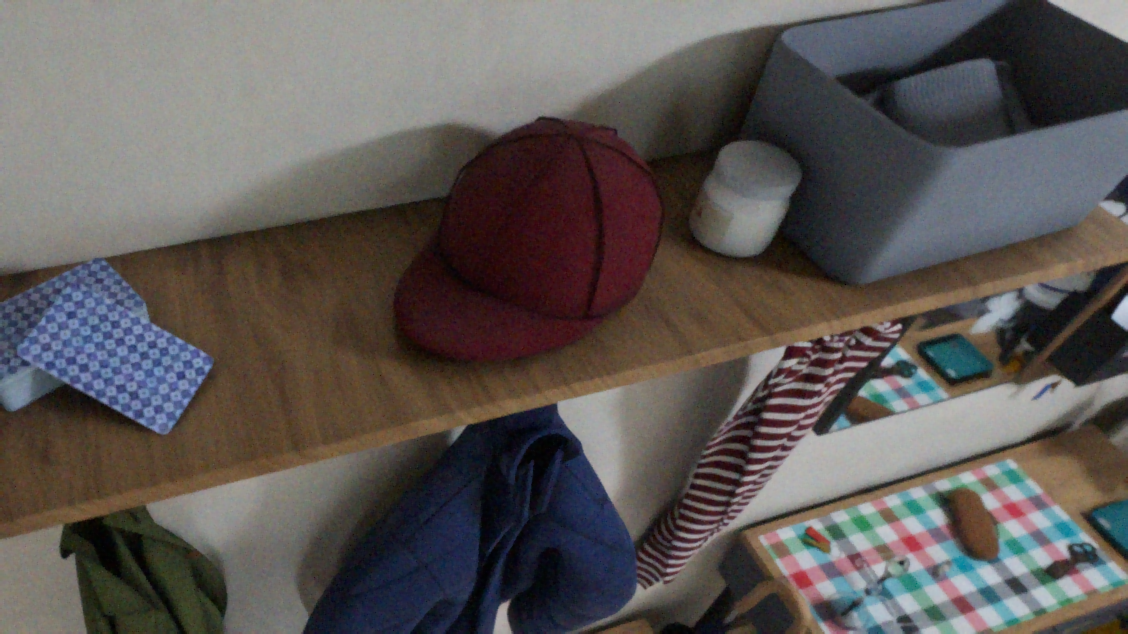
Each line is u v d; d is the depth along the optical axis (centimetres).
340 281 67.2
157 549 88.5
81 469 54.5
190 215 68.1
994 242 70.2
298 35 59.3
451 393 59.6
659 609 193.0
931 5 72.5
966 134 69.7
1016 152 60.0
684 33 69.9
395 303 63.1
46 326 57.4
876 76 76.4
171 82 59.0
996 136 69.7
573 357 62.2
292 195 69.8
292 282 66.9
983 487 170.0
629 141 77.3
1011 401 162.3
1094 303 137.7
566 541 100.6
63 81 56.6
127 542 87.3
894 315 68.0
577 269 59.6
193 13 55.9
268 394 59.1
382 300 65.8
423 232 71.6
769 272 69.2
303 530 112.9
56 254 66.9
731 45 72.5
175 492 54.9
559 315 62.1
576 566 104.4
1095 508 167.3
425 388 59.8
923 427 157.8
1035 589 154.9
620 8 66.1
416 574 96.6
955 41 76.8
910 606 152.0
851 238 65.4
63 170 61.6
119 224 66.6
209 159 64.7
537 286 60.5
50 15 53.1
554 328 61.8
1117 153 65.6
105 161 62.1
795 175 65.8
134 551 89.6
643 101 74.1
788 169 66.4
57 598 106.3
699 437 130.0
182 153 63.6
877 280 68.9
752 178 65.4
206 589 108.5
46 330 57.3
